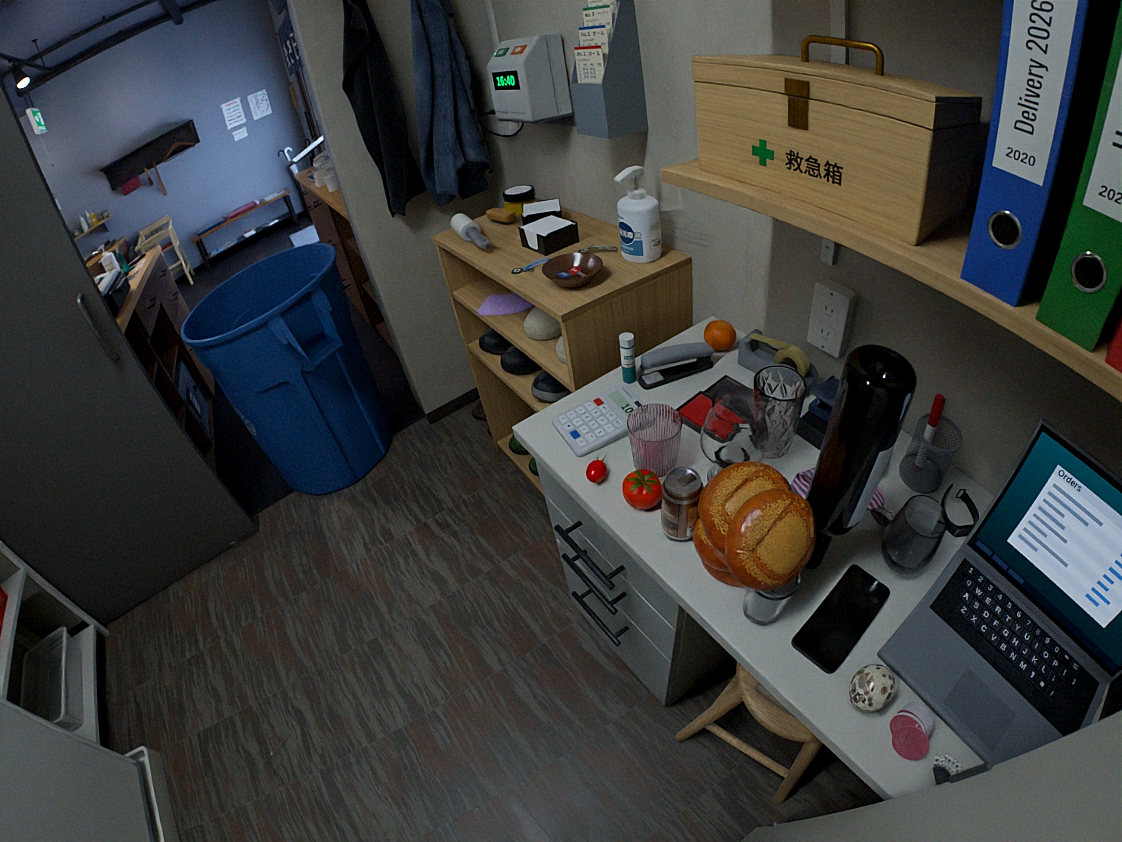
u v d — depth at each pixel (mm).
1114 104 155
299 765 1082
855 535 634
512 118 1081
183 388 1996
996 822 154
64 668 1060
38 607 1222
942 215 407
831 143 409
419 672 1294
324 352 1463
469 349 1555
